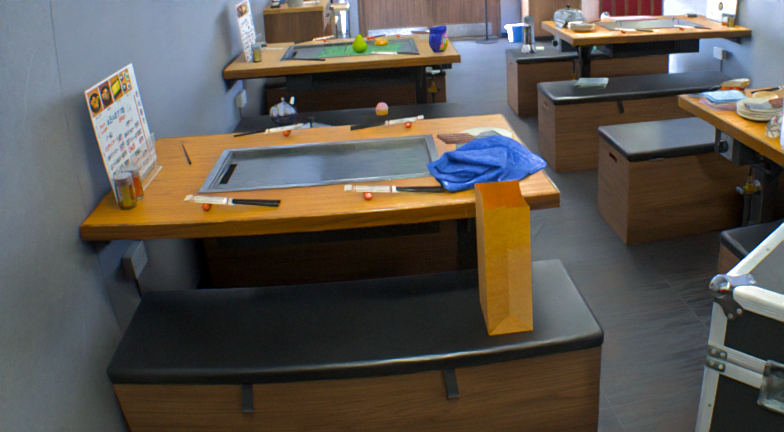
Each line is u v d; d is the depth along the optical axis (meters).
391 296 1.593
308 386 1.306
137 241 1.662
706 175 2.764
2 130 1.011
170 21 2.229
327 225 1.448
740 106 2.098
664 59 4.873
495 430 1.446
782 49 3.678
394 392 1.358
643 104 3.639
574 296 1.597
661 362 1.944
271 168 1.763
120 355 1.238
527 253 1.404
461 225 1.878
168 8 2.208
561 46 3.999
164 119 2.095
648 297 2.334
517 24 7.818
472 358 1.374
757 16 3.915
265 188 1.575
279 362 1.298
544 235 2.865
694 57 4.793
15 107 1.070
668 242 2.761
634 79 3.890
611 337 2.095
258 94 3.985
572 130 3.571
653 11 6.365
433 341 1.407
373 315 1.503
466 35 8.038
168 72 2.179
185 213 1.412
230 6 3.295
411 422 1.387
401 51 3.486
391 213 1.478
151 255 1.802
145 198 1.484
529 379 1.432
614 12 6.270
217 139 1.970
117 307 1.465
